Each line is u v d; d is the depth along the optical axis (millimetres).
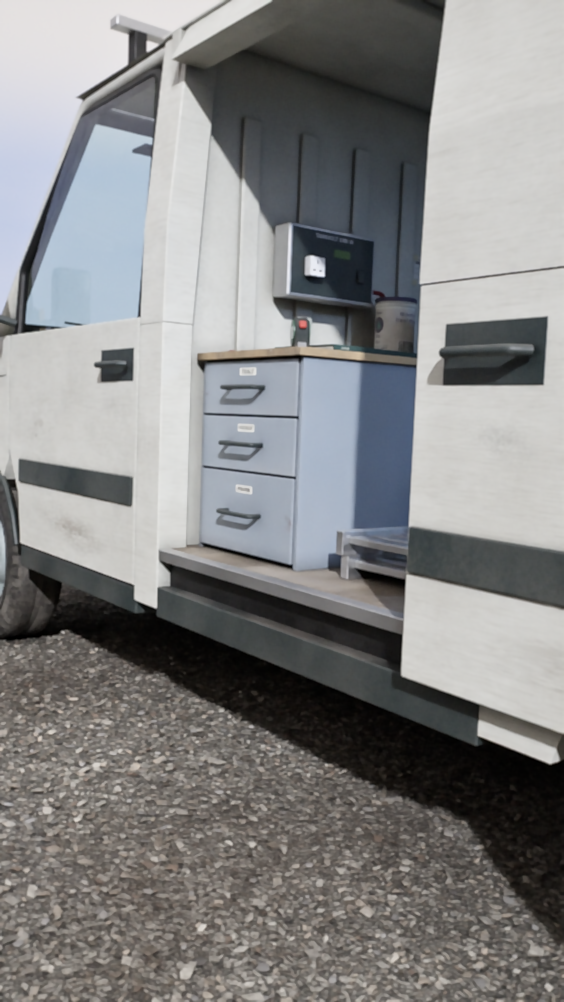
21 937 1528
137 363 2393
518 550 1341
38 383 2946
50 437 2878
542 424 1309
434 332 1475
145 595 2395
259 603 2042
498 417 1374
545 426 1305
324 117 2550
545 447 1306
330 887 1741
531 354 1305
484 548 1393
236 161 2388
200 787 2193
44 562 2962
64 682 2993
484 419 1396
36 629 3468
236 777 2265
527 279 1322
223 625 2092
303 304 2556
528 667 1342
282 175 2483
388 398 2199
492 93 1371
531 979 1471
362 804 2129
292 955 1516
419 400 1507
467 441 1425
